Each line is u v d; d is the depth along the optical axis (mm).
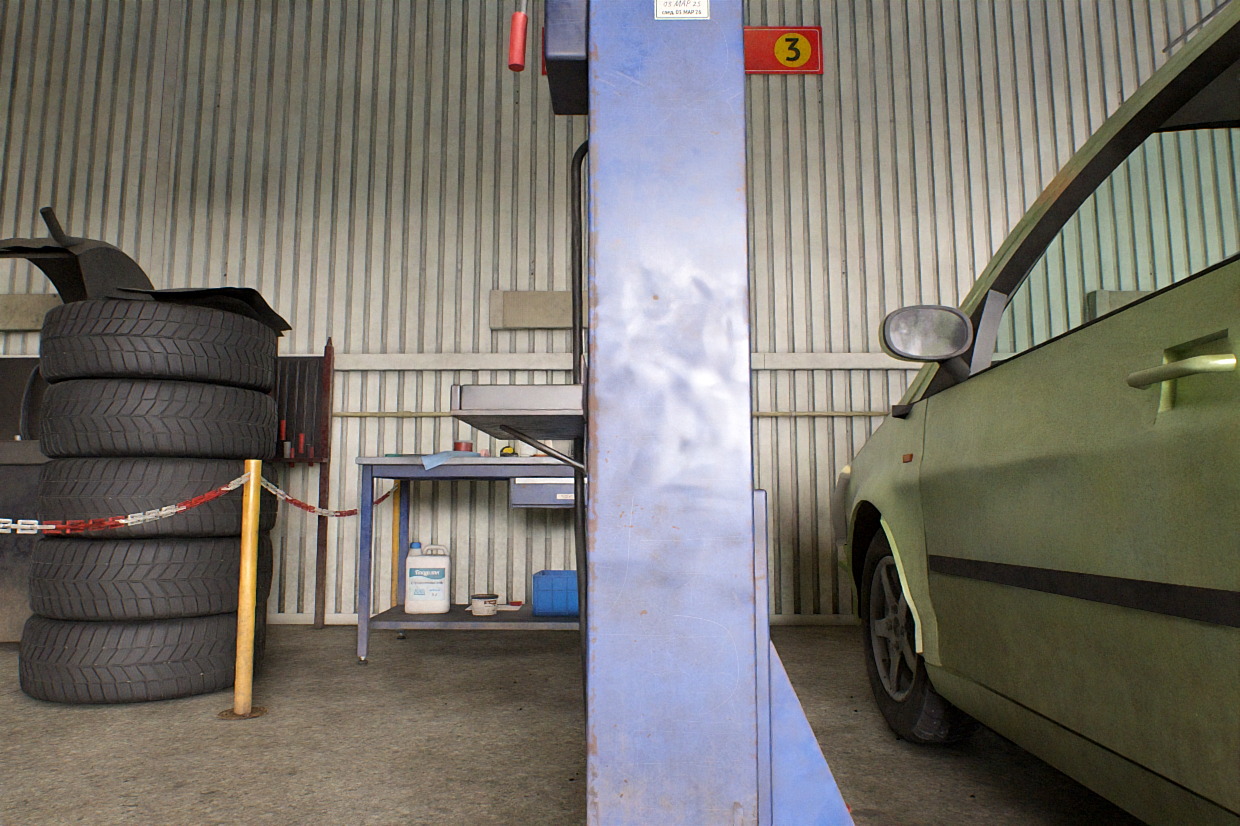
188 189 4566
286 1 4686
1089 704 1254
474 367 4387
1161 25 4624
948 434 1780
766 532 1030
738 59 1044
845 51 4621
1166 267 4466
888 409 4401
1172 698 1060
